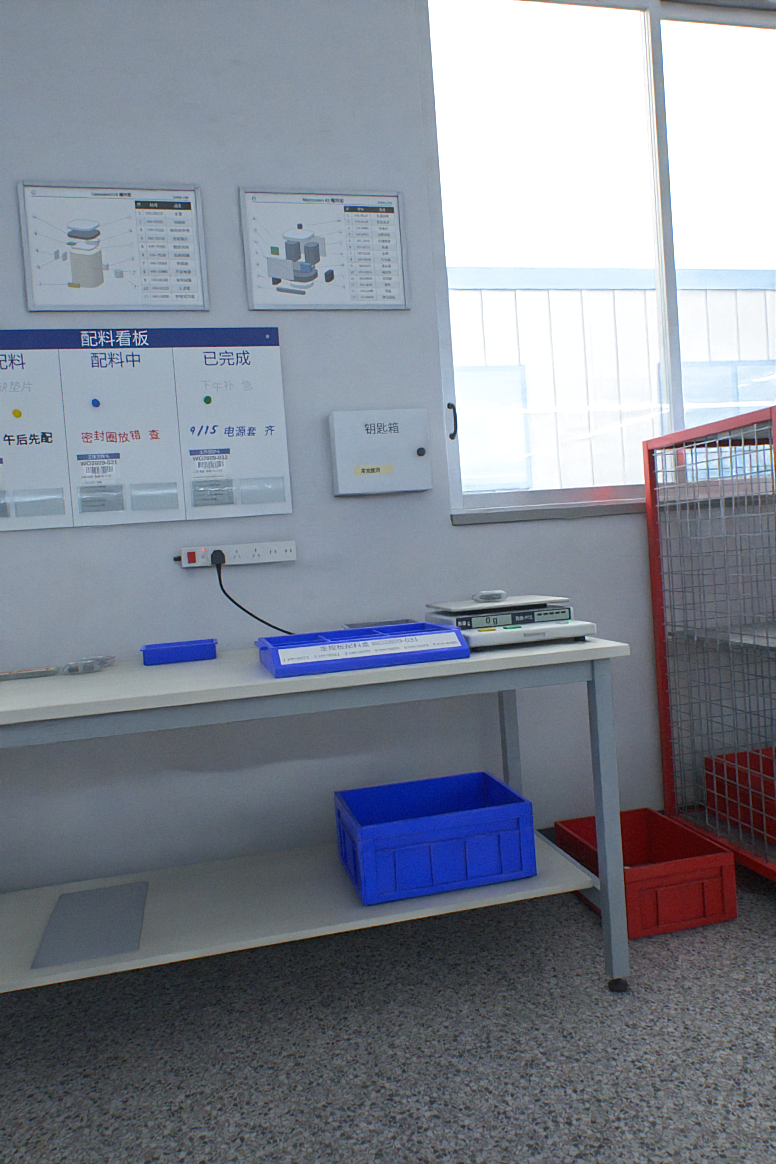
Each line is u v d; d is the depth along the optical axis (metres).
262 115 2.251
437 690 1.706
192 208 2.210
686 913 2.064
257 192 2.246
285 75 2.263
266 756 2.287
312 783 2.318
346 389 2.319
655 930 2.037
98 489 2.158
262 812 2.288
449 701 2.407
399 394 2.354
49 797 2.159
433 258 2.473
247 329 2.241
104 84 2.156
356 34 2.306
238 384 2.238
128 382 2.173
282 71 2.261
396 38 2.332
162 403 2.194
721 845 2.269
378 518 2.347
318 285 2.291
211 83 2.218
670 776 2.510
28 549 2.136
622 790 2.541
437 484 2.385
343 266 2.306
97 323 2.164
